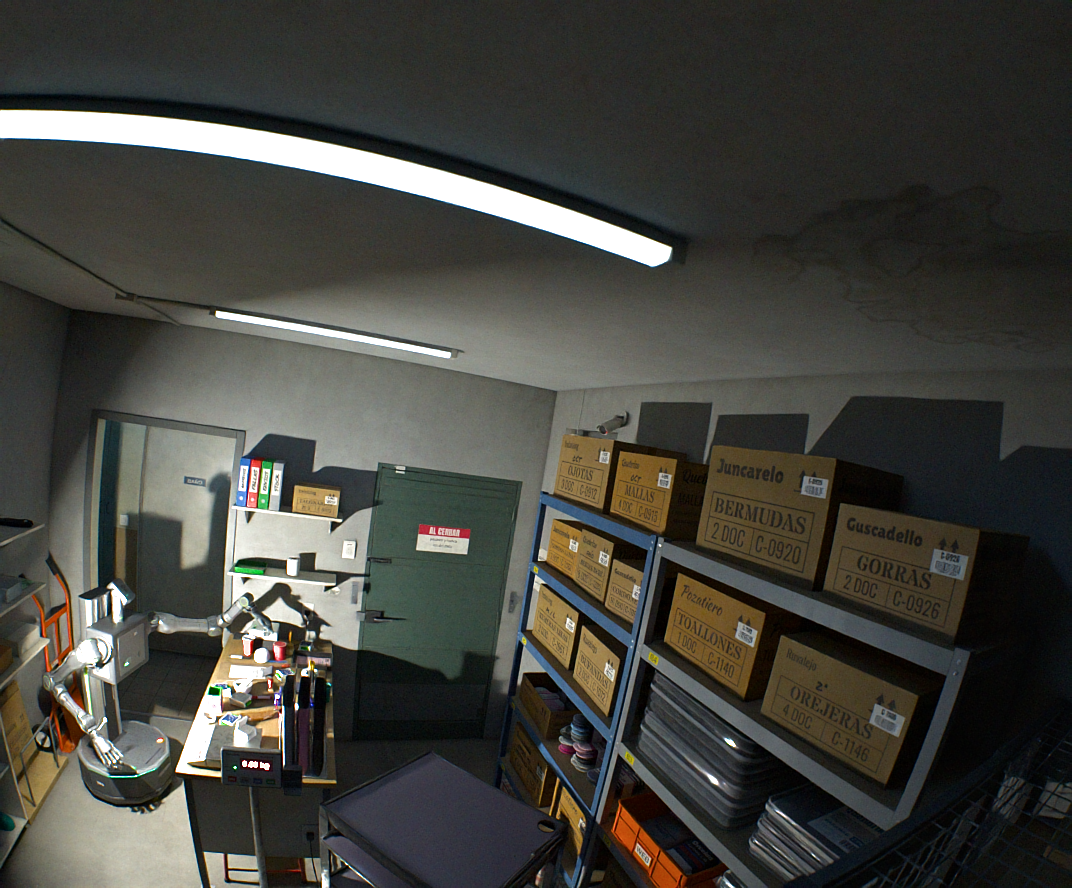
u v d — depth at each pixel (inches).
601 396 121.97
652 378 95.45
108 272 58.44
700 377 84.94
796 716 41.57
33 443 86.43
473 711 146.00
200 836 65.79
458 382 135.71
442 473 136.39
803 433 66.19
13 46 11.94
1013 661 35.07
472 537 141.30
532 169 26.87
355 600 129.87
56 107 17.17
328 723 91.33
